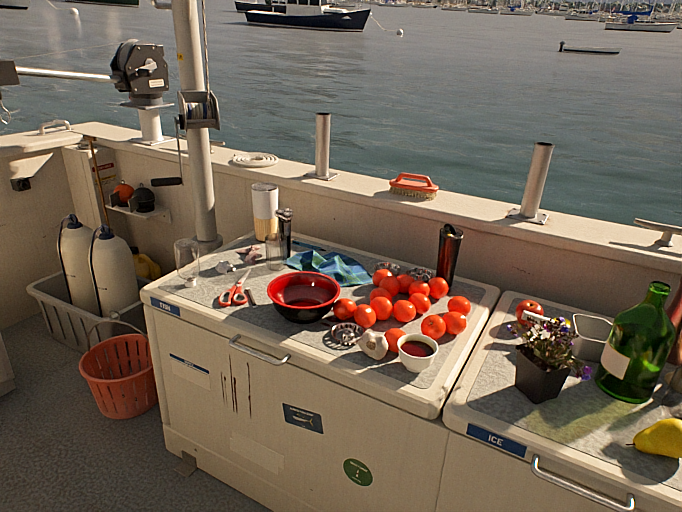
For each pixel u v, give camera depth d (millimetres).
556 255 1429
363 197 1644
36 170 2140
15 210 2106
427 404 984
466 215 1501
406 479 1098
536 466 872
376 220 1687
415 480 1085
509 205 1599
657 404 1007
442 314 1279
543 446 895
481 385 1034
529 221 1465
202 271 1442
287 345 1136
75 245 1954
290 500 1361
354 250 1616
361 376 1050
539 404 990
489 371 1076
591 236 1385
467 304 1242
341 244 1801
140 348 1865
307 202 1806
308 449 1235
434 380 1043
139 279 2109
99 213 2255
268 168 1883
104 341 1804
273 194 1574
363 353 1116
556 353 982
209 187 1758
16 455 1586
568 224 1463
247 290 1340
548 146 1384
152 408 1783
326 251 1598
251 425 1320
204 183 1739
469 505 1032
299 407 1189
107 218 2271
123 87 1992
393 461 1097
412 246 1655
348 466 1180
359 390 1063
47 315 2054
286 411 1220
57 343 2108
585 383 1055
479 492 1004
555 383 975
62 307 1911
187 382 1397
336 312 1211
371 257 1570
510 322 1257
